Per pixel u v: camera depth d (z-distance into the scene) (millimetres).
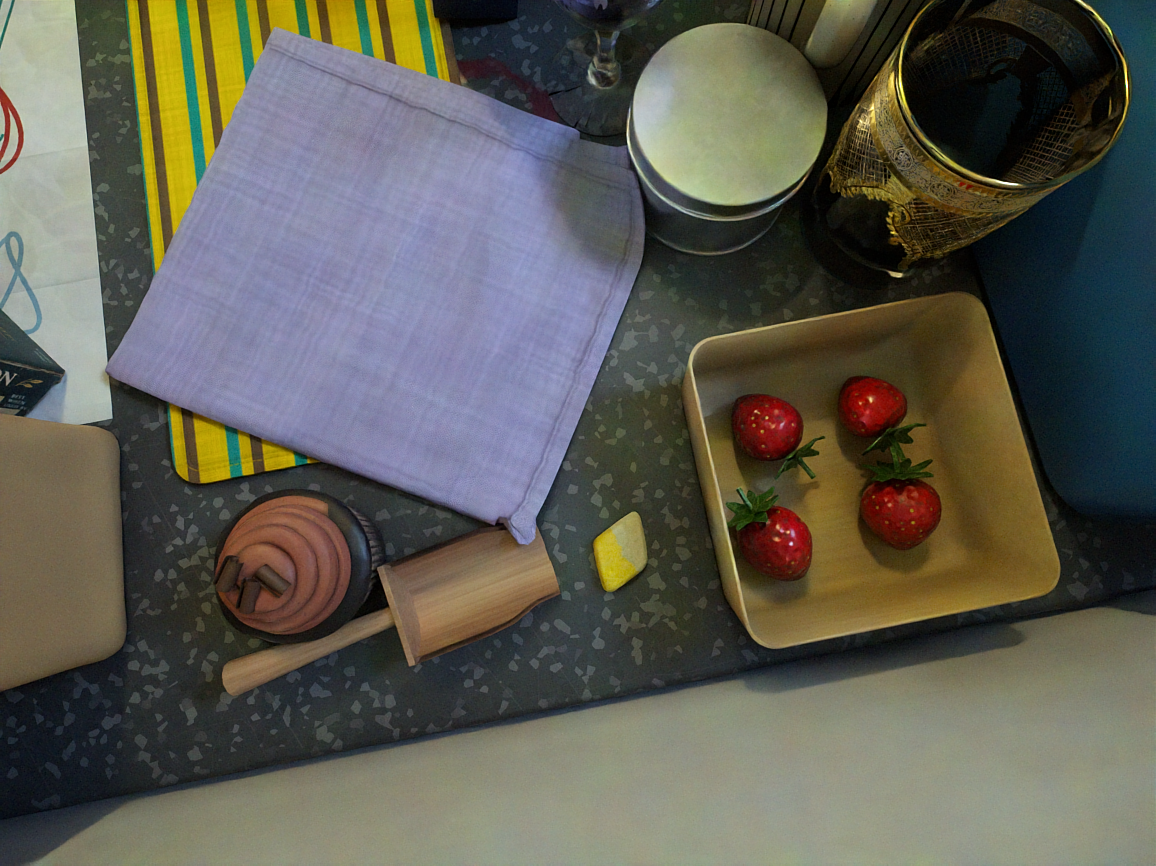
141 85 289
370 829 190
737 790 170
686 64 238
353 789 224
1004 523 233
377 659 258
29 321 278
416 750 251
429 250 272
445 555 253
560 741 231
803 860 135
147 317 268
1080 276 223
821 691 230
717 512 223
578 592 261
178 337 268
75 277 281
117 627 253
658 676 256
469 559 258
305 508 224
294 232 274
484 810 187
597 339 273
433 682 257
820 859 134
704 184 232
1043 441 258
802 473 265
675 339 275
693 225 254
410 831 183
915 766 165
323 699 256
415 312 268
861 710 207
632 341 275
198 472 265
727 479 265
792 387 270
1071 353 234
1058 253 230
